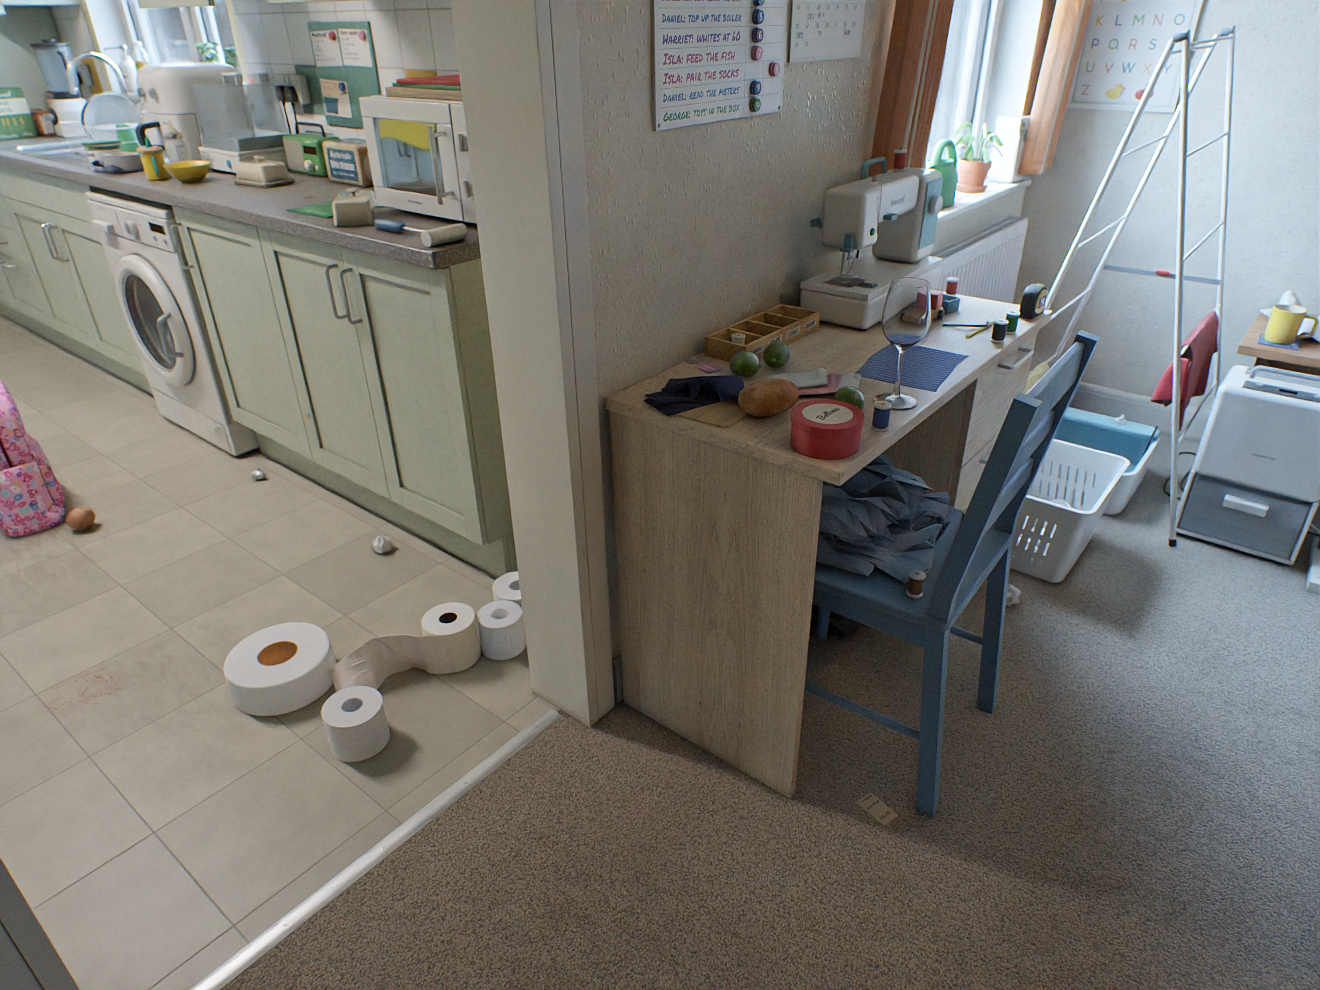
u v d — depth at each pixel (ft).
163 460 9.794
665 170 4.941
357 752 5.730
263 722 6.104
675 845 5.154
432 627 6.434
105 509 8.820
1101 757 5.719
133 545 8.203
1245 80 8.379
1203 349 7.954
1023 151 9.164
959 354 5.585
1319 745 5.787
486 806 5.427
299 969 4.509
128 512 8.759
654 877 4.964
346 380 7.601
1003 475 4.117
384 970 4.498
